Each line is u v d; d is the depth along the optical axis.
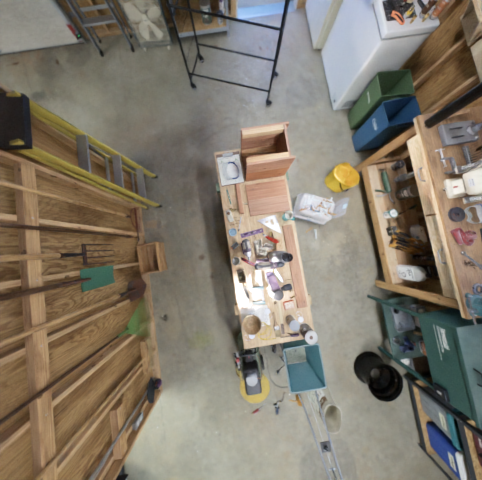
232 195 1.373
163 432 1.966
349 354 2.027
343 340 2.039
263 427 1.969
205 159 2.201
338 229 2.135
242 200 1.370
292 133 2.226
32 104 0.969
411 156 1.450
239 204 1.329
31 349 0.860
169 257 2.110
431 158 1.289
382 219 1.896
